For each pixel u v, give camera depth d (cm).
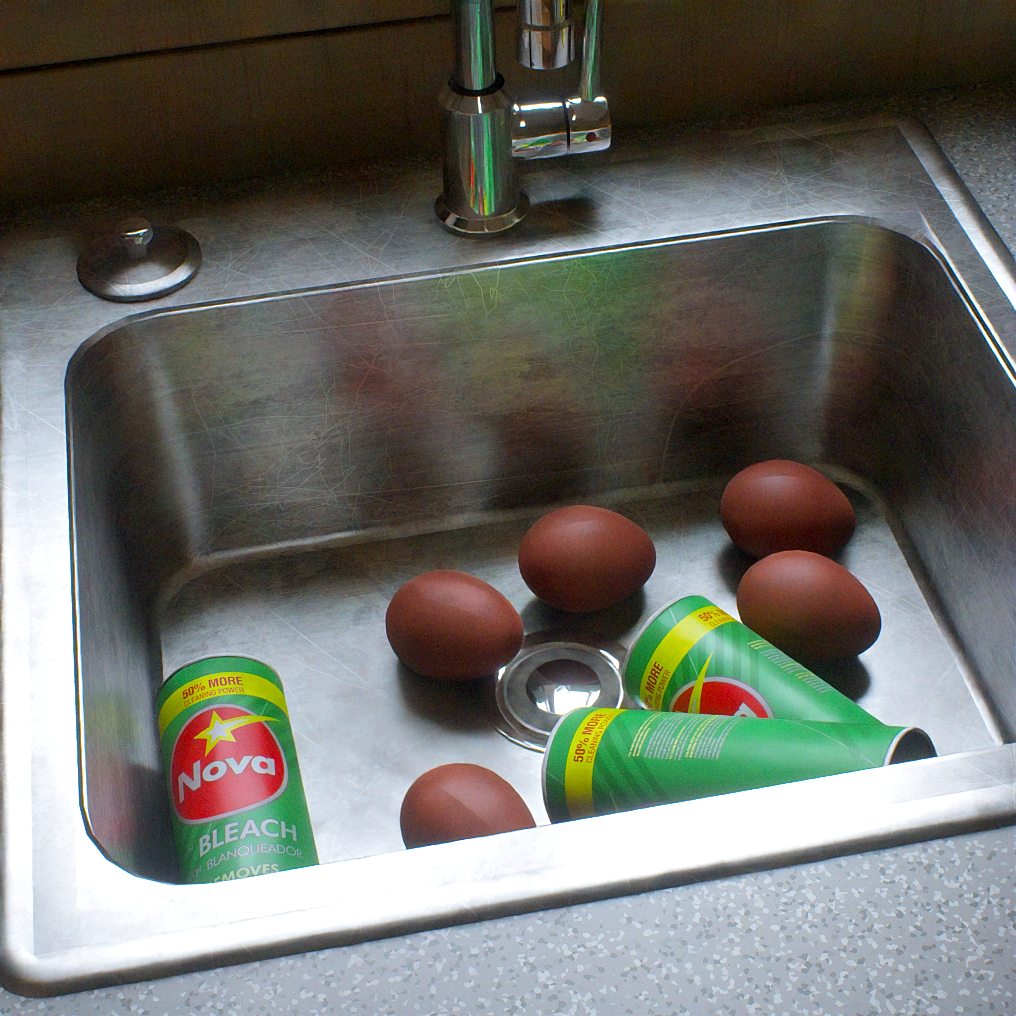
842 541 107.6
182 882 89.5
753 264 105.7
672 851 73.9
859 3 112.4
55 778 77.7
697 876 73.2
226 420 105.7
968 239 102.9
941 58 116.1
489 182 102.5
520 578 109.5
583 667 104.0
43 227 106.3
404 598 101.2
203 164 111.5
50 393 95.8
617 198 106.8
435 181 108.5
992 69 117.4
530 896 72.6
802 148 109.9
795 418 113.1
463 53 98.3
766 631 100.9
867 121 111.5
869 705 101.7
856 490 114.0
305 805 92.7
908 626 105.8
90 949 71.5
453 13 97.2
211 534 110.3
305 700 103.3
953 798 75.4
